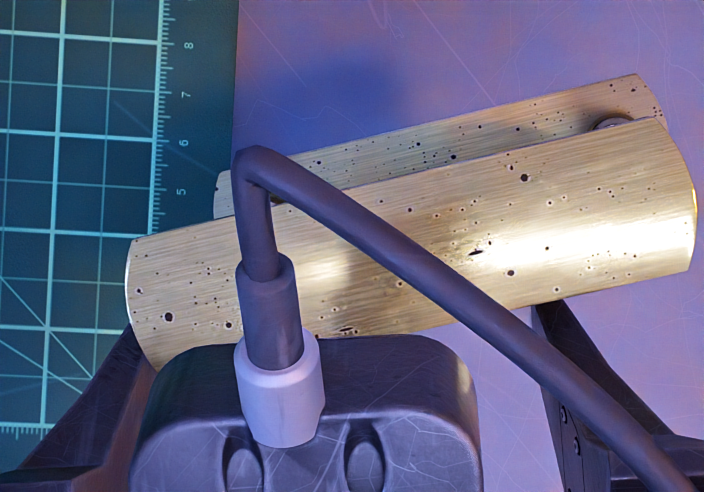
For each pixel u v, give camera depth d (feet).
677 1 1.841
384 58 1.812
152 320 1.295
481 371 1.832
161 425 0.877
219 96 1.787
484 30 1.822
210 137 1.788
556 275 1.266
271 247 0.798
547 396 1.344
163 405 0.898
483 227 1.265
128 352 1.321
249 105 1.799
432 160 1.591
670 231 1.254
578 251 1.262
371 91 1.812
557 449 1.338
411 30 1.814
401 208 1.268
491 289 1.271
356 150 1.596
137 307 1.295
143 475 0.882
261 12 1.798
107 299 1.782
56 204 1.774
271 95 1.801
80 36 1.772
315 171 1.602
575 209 1.258
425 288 0.763
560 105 1.575
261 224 0.785
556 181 1.256
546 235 1.262
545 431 1.841
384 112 1.814
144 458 0.879
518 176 1.258
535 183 1.257
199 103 1.786
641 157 1.249
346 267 1.278
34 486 1.162
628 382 1.848
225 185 1.610
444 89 1.819
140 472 0.882
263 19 1.798
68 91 1.772
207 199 1.789
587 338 1.302
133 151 1.780
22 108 1.768
